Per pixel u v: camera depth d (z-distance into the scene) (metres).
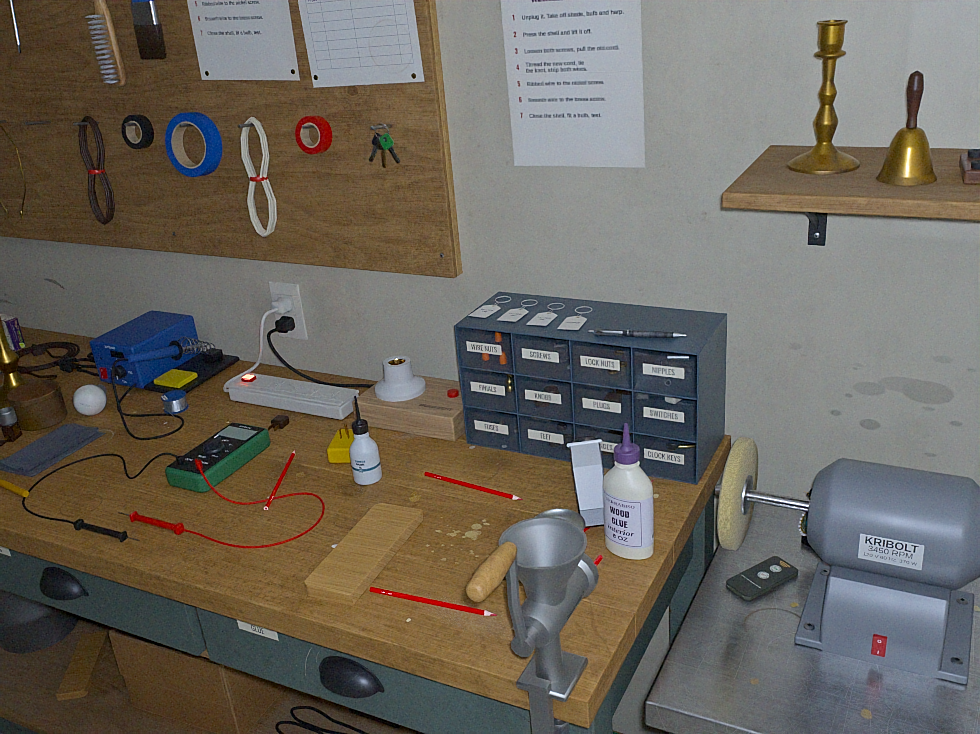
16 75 1.883
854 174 1.125
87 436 1.667
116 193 1.891
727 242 1.392
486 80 1.461
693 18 1.286
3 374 1.831
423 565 1.258
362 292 1.746
